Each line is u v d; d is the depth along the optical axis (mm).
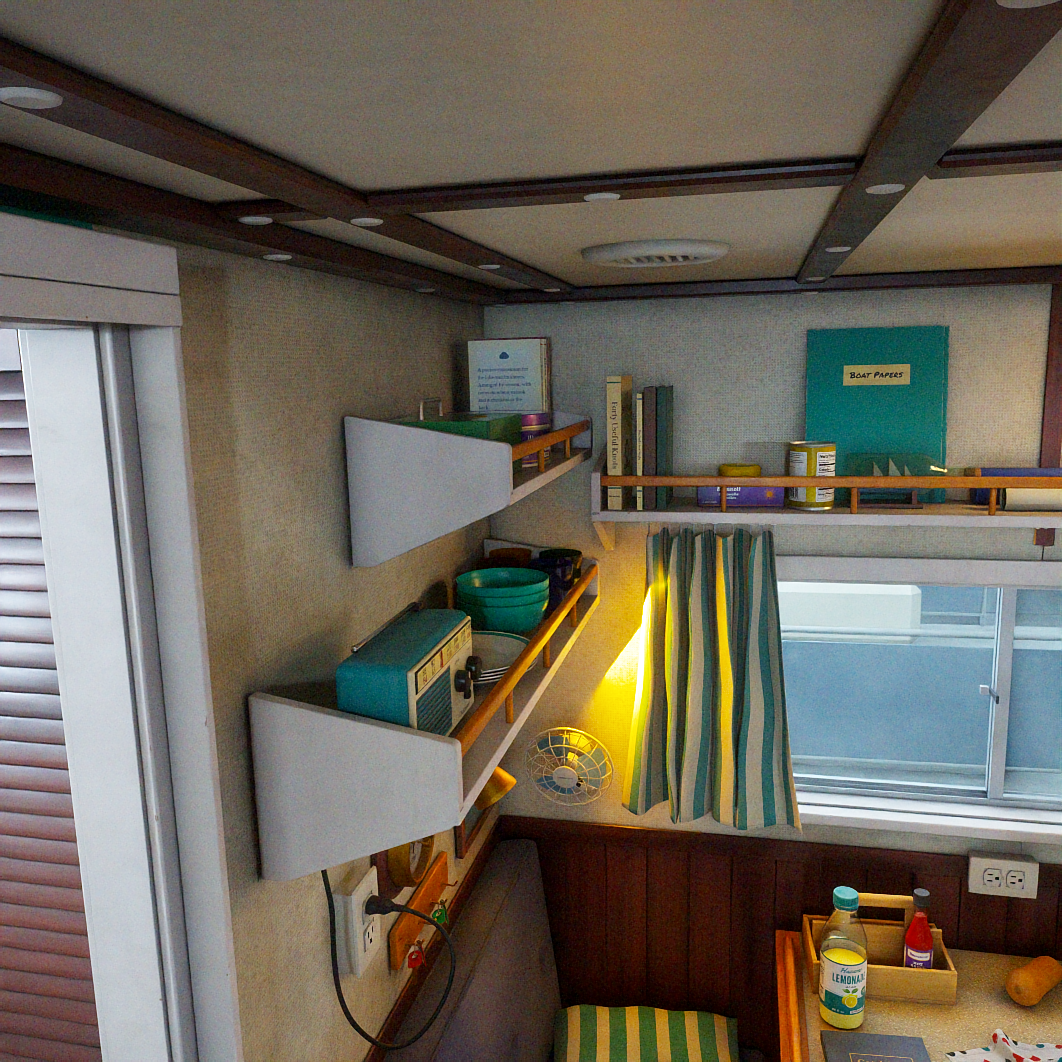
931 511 1529
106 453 743
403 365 1380
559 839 1940
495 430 1190
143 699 780
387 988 1359
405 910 1185
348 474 1182
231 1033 846
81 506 756
